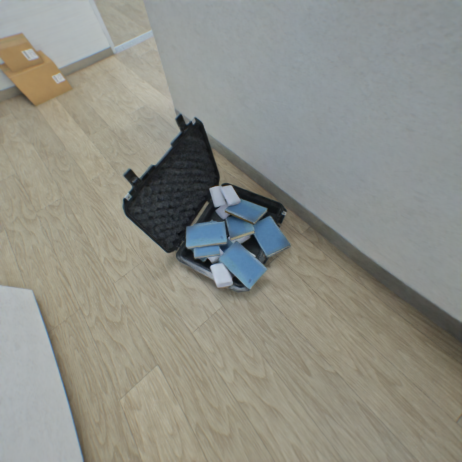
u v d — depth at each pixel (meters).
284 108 0.741
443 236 0.602
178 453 0.728
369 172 0.643
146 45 2.168
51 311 0.993
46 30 1.794
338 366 0.792
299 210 1.055
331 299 0.899
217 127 1.184
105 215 1.223
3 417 0.594
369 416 0.727
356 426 0.719
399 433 0.707
